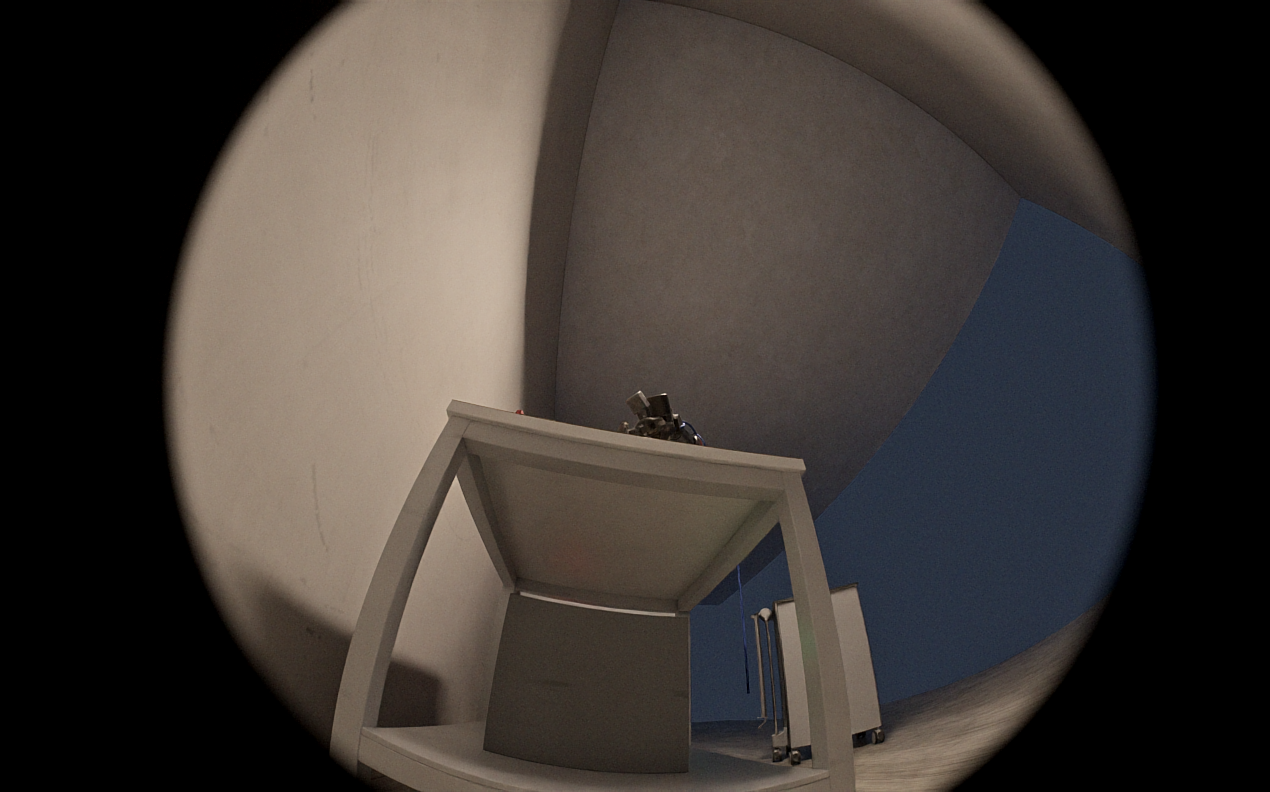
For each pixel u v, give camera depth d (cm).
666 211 210.4
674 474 58.3
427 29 30.6
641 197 204.8
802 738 88.6
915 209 192.2
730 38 135.8
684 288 244.2
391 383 64.3
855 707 92.0
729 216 211.0
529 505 73.4
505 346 145.5
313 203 28.8
